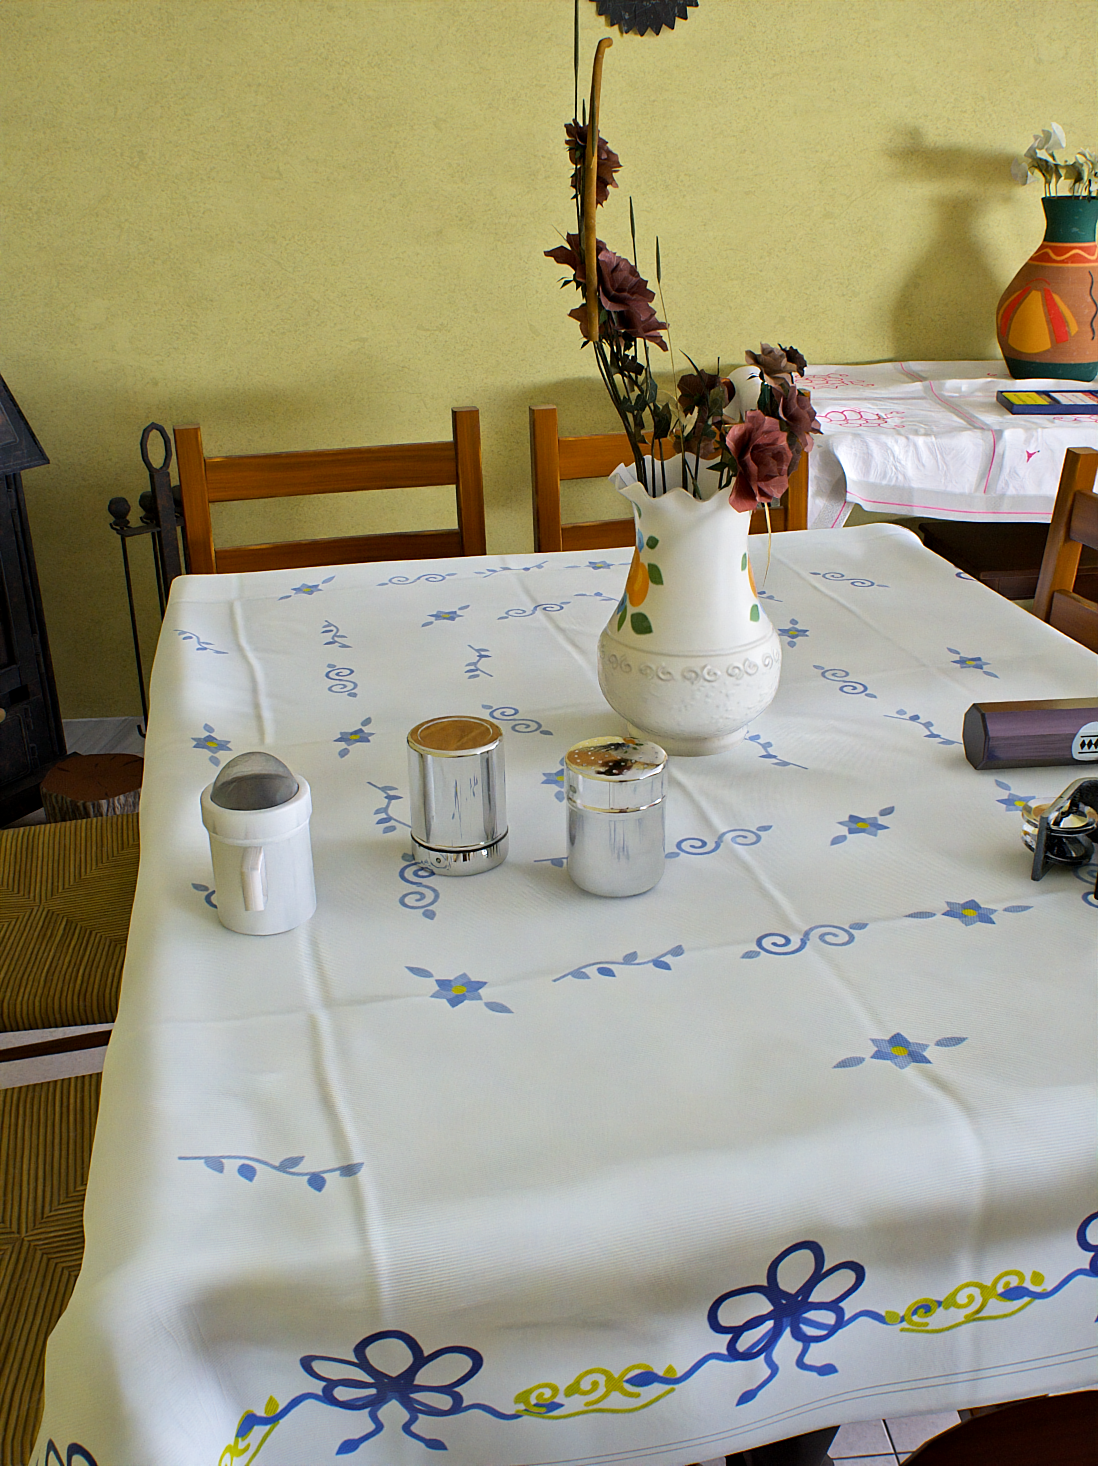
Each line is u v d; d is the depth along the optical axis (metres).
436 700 1.310
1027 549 2.729
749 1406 0.772
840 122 2.663
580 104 2.613
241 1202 0.713
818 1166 0.731
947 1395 0.806
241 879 0.896
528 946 0.928
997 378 2.657
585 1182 0.719
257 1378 0.719
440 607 1.549
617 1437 0.762
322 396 2.783
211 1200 0.712
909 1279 0.760
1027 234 2.774
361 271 2.697
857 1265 0.746
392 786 1.147
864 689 1.319
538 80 2.591
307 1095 0.792
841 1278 0.748
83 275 2.658
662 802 0.963
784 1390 0.774
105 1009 1.420
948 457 2.205
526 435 2.847
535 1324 0.713
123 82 2.535
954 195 2.733
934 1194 0.736
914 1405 0.806
